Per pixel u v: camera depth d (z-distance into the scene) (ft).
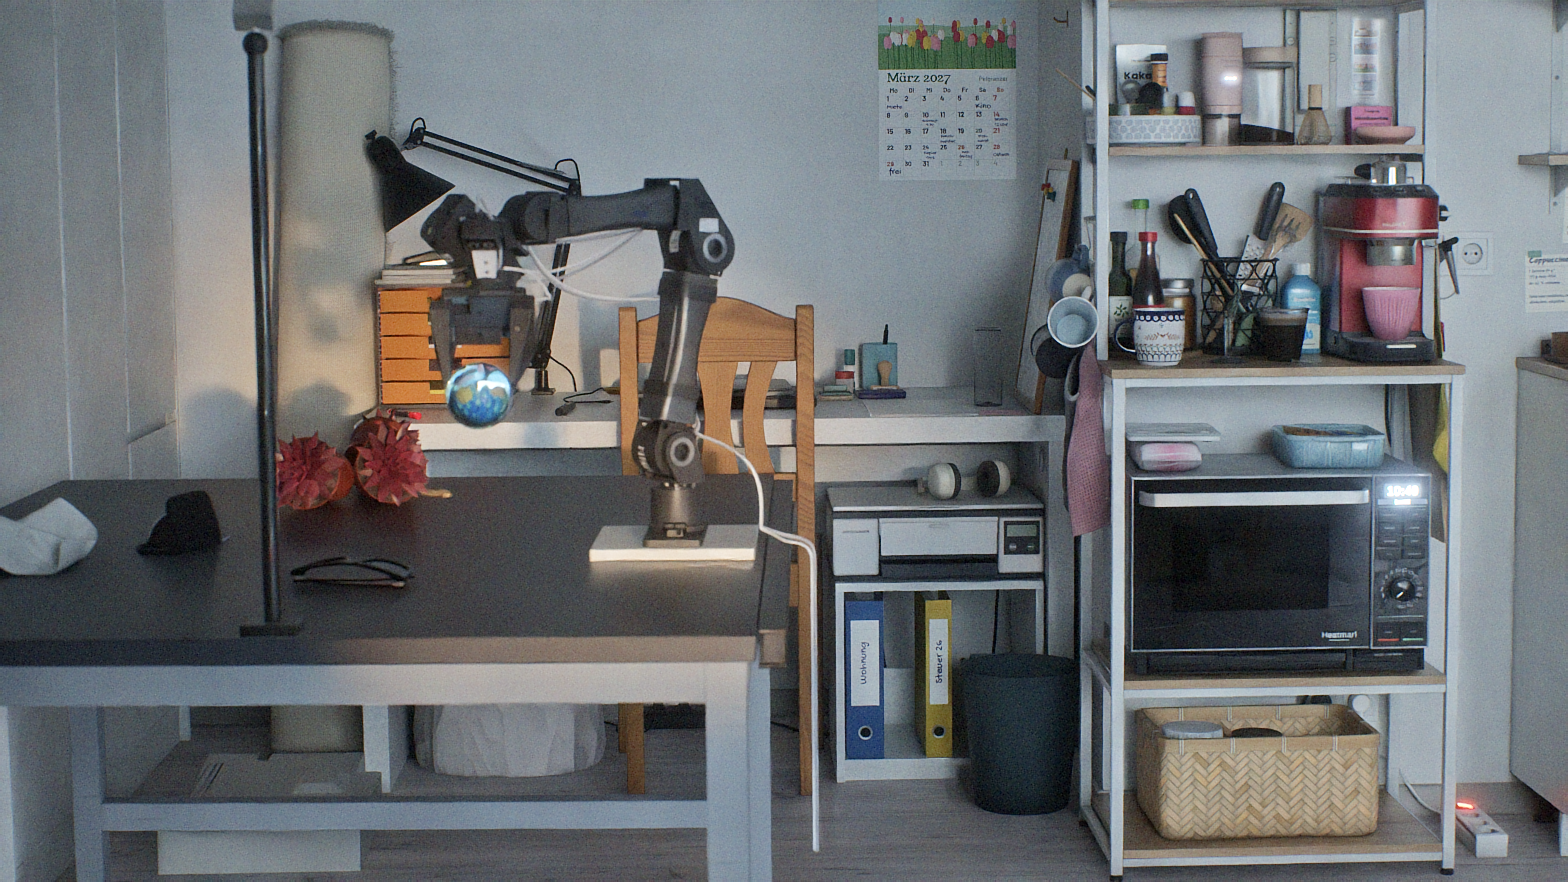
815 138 18.889
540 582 10.407
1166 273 15.847
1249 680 14.716
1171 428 15.174
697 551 10.912
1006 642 19.311
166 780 17.455
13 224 14.098
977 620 19.288
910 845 15.655
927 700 17.209
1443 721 14.818
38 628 9.493
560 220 10.675
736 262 18.967
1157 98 15.128
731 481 13.506
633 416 16.554
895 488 17.994
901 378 19.087
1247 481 14.614
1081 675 15.939
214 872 15.175
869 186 18.935
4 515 12.501
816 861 15.326
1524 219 15.871
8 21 14.035
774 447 18.511
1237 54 15.227
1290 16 15.637
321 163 17.983
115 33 16.622
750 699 13.751
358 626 9.478
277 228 18.855
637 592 10.148
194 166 18.793
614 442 16.865
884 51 18.801
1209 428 15.162
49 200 14.881
